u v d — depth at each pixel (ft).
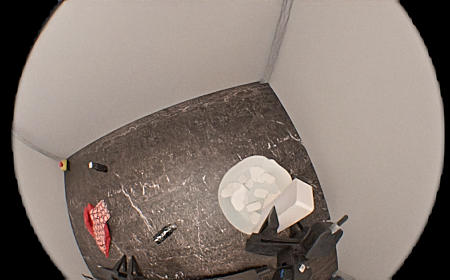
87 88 0.804
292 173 1.408
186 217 1.230
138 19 0.590
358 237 0.628
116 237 1.016
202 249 1.089
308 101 1.221
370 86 0.491
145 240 1.073
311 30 0.759
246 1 0.743
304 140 1.498
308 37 0.836
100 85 0.895
